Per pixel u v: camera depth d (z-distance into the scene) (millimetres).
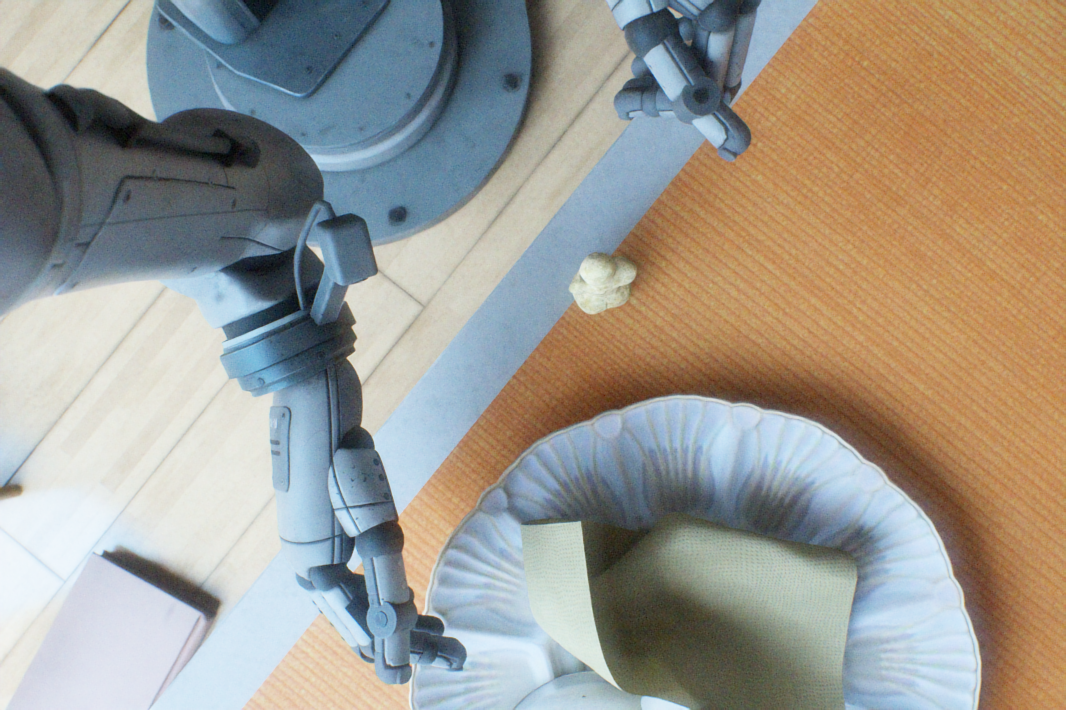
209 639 580
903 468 579
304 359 451
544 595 522
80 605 1335
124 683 1329
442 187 1352
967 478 578
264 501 1379
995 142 588
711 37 406
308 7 1253
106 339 1392
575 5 1410
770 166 588
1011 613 574
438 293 1392
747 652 556
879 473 550
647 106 448
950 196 586
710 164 589
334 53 1250
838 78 590
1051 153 587
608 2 409
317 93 1264
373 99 1263
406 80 1264
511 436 582
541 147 1400
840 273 585
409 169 1353
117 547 1378
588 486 568
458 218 1396
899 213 586
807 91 590
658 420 560
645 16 401
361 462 451
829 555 534
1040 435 579
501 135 1354
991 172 587
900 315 583
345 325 465
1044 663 573
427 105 1303
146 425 1386
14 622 1374
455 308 1390
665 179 590
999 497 578
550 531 512
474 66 1359
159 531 1379
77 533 1379
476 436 582
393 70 1264
